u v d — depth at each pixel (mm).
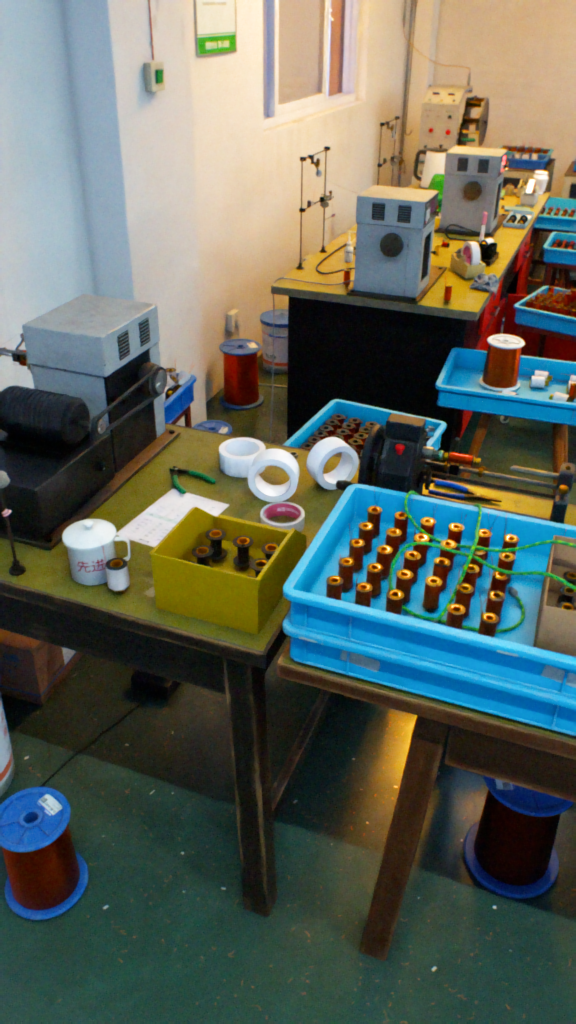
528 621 1355
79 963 1685
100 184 2718
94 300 1910
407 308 2891
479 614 1369
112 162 2664
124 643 1573
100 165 2684
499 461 3523
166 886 1834
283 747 2177
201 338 3447
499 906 1801
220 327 3975
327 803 2028
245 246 4054
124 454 1898
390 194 2811
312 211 4829
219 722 2249
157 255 2978
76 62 2541
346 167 5242
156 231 2937
